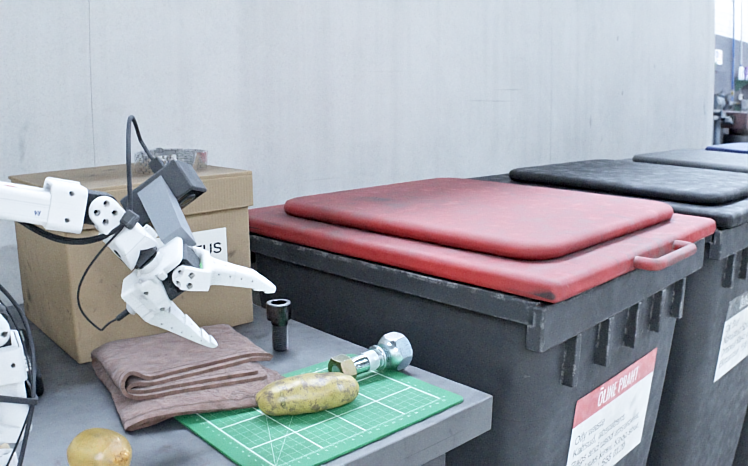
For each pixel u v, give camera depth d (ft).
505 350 2.755
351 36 4.793
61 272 2.556
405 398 2.291
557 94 6.601
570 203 3.679
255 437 2.018
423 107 5.374
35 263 2.835
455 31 5.501
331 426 2.094
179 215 1.967
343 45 4.758
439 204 3.655
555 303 2.597
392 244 3.098
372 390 2.356
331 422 2.121
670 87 8.351
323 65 4.668
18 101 3.352
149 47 3.809
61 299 2.609
